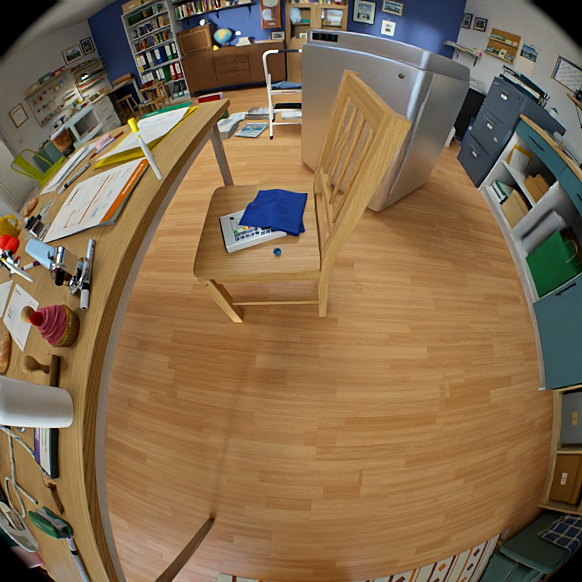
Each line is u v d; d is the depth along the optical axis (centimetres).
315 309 102.5
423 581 36.8
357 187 34.7
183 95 239.6
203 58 180.3
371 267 111.2
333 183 129.9
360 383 88.8
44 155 124.6
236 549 56.0
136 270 37.2
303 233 64.3
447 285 106.7
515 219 109.9
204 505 65.9
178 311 102.8
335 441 79.3
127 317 101.6
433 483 67.2
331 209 54.6
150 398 85.4
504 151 100.2
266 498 69.0
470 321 98.1
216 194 72.6
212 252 62.2
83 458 16.0
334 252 52.9
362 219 124.5
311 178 140.0
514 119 74.7
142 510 60.3
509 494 53.8
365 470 73.3
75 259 23.4
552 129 59.1
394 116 21.8
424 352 93.0
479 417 77.7
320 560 53.5
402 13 106.8
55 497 11.2
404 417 81.8
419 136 78.6
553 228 78.2
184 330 98.9
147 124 48.4
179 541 54.8
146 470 70.6
